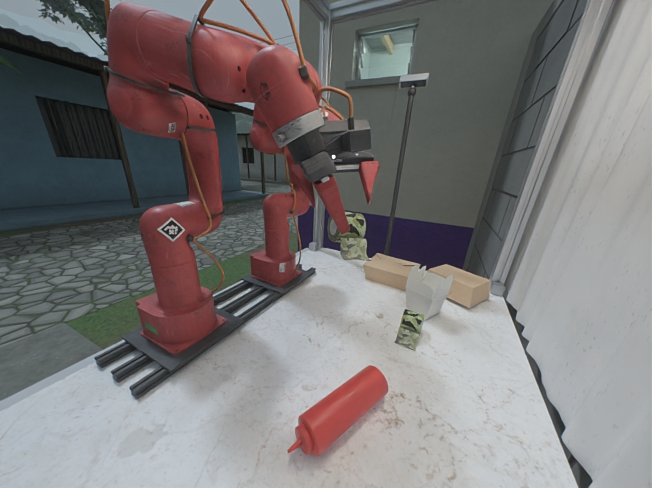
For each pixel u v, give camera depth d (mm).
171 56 305
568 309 466
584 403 354
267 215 705
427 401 429
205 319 508
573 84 625
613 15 580
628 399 301
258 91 295
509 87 1617
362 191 2287
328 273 913
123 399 403
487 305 755
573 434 363
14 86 3928
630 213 363
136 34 306
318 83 342
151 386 419
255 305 648
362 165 472
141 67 335
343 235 390
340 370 482
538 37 1351
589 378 373
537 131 987
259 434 362
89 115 4842
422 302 650
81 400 398
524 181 746
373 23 1846
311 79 304
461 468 335
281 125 308
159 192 6194
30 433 349
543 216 675
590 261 435
